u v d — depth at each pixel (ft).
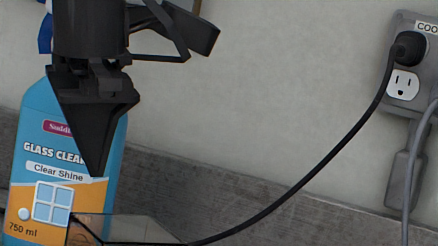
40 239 3.558
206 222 4.035
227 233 3.691
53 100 3.445
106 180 3.521
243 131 4.010
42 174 3.502
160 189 4.050
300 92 3.928
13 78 4.179
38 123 3.465
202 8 3.947
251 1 3.900
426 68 3.669
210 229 4.038
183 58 2.993
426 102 3.693
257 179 3.977
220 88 3.996
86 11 2.885
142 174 4.054
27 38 4.131
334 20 3.845
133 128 4.109
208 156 4.063
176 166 4.016
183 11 3.016
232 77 3.976
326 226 3.930
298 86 3.925
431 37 3.644
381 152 3.906
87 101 2.855
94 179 3.506
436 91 3.558
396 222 3.867
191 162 4.008
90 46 2.918
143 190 4.067
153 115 4.079
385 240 3.889
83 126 2.973
